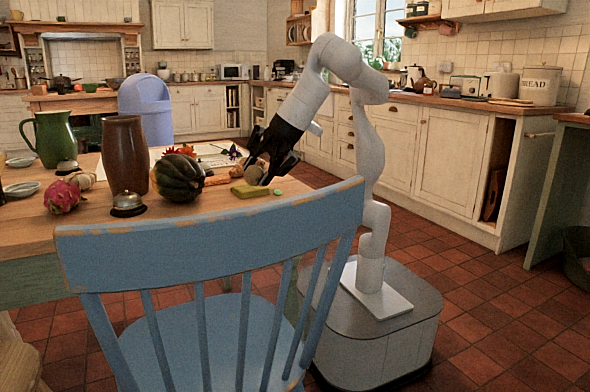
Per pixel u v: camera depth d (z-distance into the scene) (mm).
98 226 352
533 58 2186
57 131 1082
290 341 791
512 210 1997
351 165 3331
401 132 2683
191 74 5465
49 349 1286
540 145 1951
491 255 2059
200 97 5246
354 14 4164
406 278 1322
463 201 2239
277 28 5631
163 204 823
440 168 2383
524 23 2208
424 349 1152
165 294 1687
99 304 385
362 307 1157
